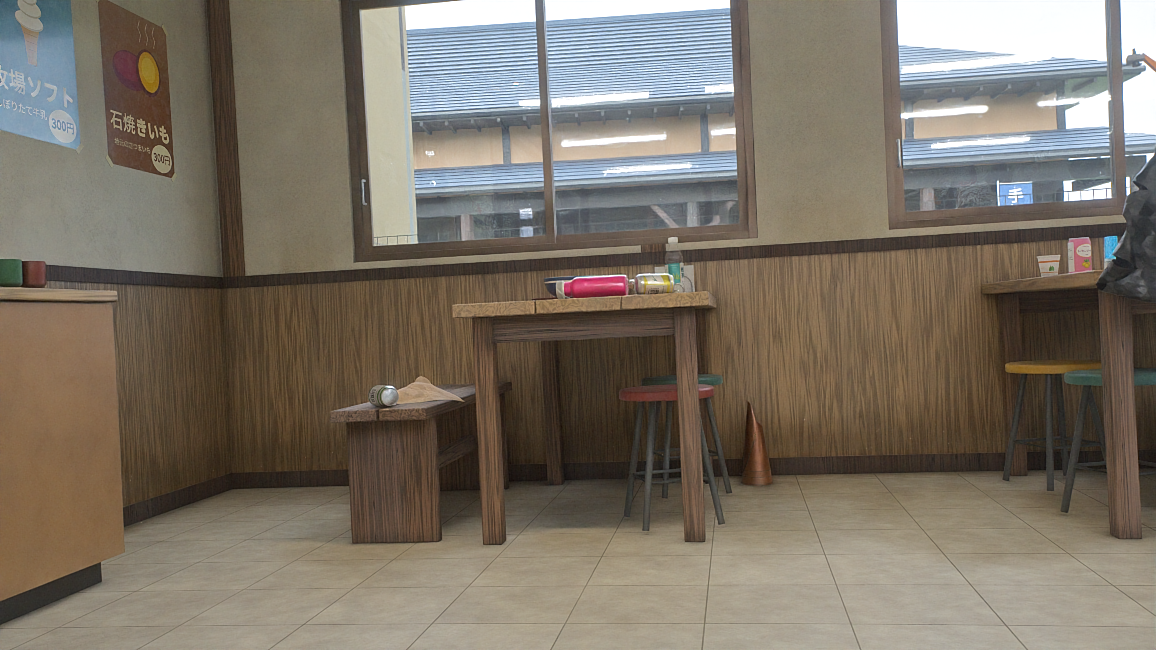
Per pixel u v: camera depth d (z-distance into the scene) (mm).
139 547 3210
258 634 2203
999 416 3846
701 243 4011
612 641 2026
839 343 3934
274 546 3110
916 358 3890
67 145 3386
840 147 3920
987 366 3850
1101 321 2729
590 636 2065
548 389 3988
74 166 3417
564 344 4106
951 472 3856
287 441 4302
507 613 2258
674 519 3205
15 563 2376
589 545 2893
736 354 3997
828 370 3942
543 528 3164
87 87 3509
